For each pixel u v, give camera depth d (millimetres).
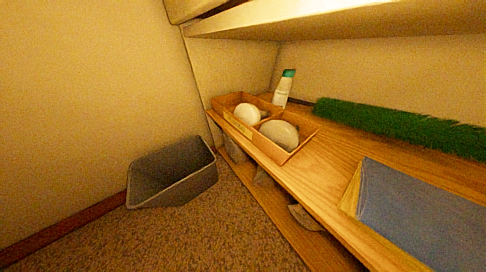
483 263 102
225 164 654
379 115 265
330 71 360
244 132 275
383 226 125
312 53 376
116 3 191
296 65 434
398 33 173
